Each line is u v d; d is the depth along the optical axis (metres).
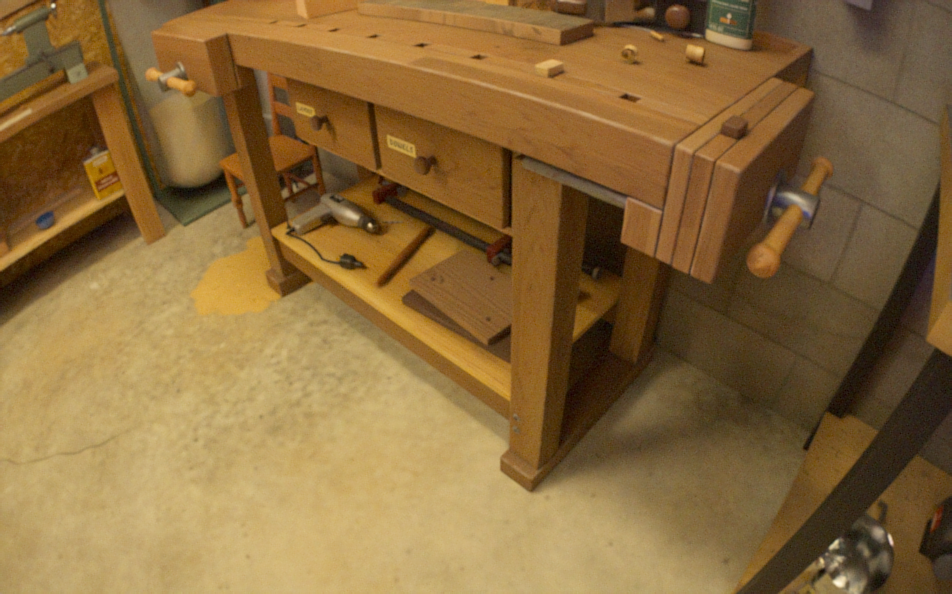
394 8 0.824
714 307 1.241
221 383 1.401
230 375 1.422
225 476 1.186
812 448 0.998
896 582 0.743
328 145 1.030
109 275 1.798
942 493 0.856
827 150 0.855
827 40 0.744
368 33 0.769
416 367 1.426
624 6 0.735
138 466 1.197
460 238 1.387
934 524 0.754
